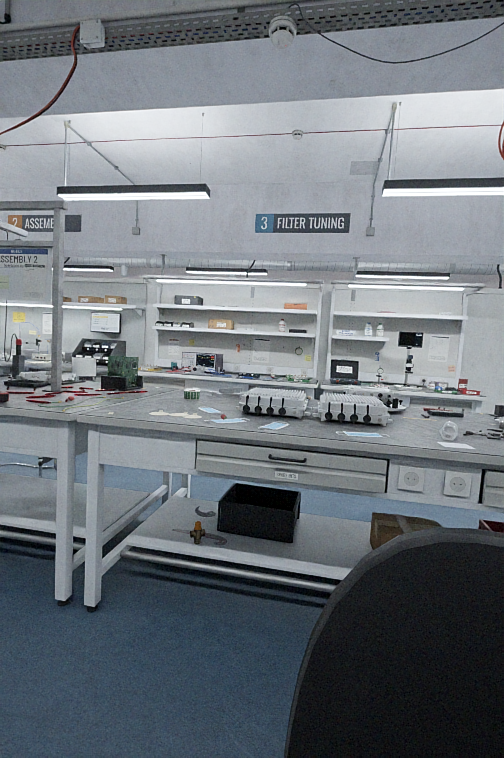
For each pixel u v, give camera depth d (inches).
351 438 55.08
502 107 116.89
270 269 302.05
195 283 194.31
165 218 189.14
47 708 47.30
